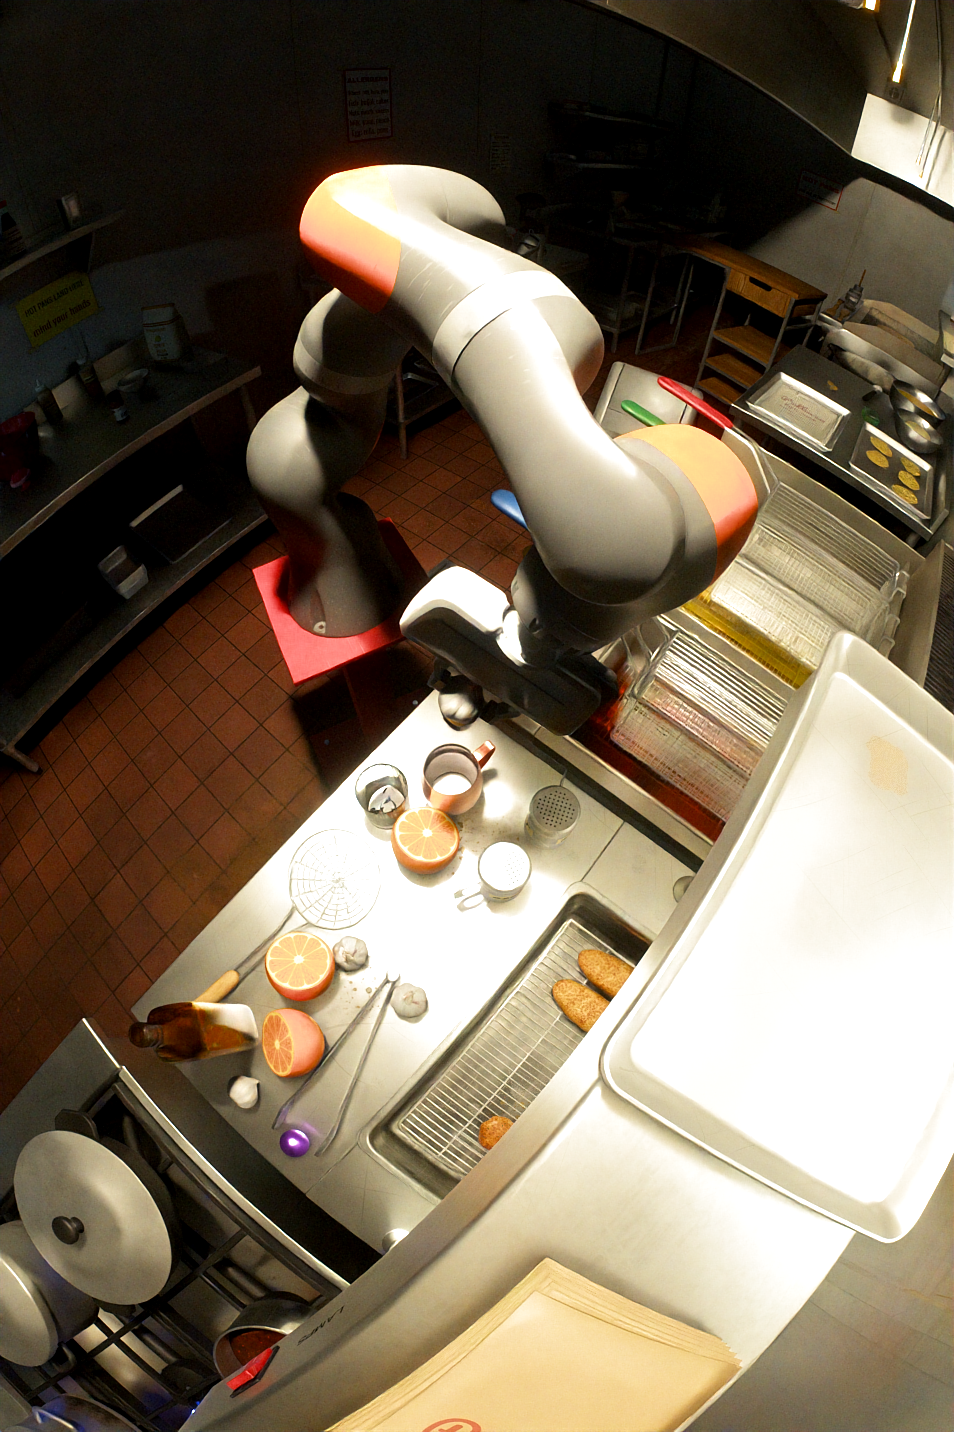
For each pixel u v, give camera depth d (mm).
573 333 334
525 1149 229
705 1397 108
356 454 763
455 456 2679
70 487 1291
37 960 1468
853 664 334
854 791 299
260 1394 126
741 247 3608
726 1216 188
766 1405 149
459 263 335
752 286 2351
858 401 1682
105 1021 1404
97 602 1898
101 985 1461
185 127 1058
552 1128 225
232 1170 613
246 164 1369
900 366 2100
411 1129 715
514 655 476
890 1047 223
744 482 339
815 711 320
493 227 405
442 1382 123
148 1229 421
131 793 1792
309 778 1847
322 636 1040
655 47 1903
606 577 335
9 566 1760
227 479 2235
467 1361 130
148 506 2167
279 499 748
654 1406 109
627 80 2107
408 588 1100
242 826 1757
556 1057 775
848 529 1008
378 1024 705
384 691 1387
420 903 801
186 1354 502
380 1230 560
